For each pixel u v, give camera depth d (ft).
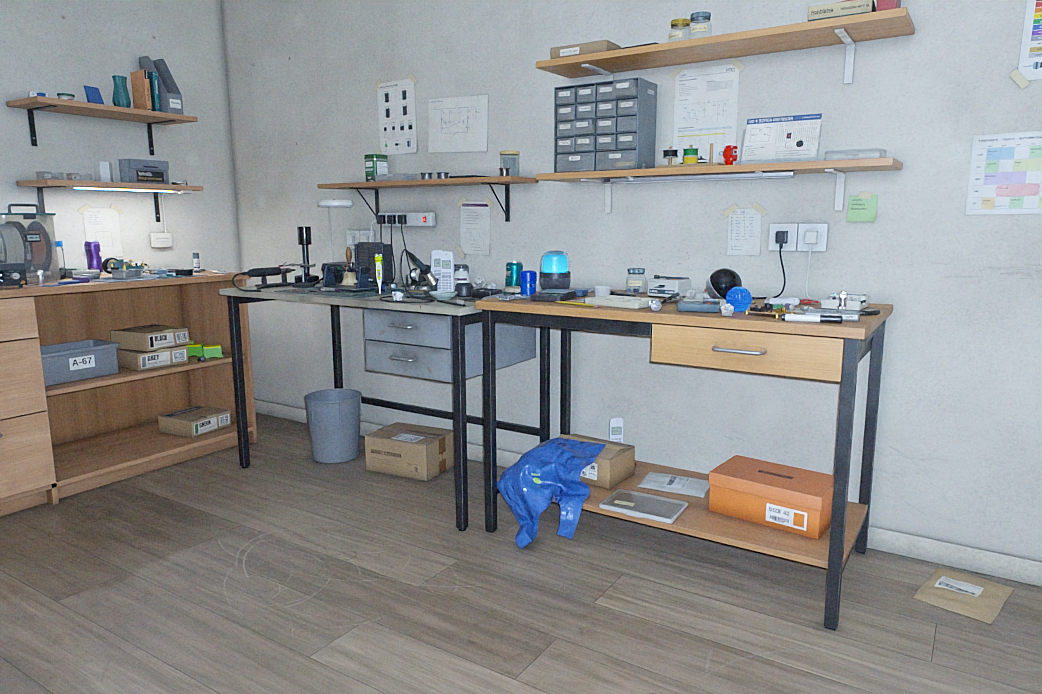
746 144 7.037
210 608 6.189
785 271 7.364
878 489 7.185
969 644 5.645
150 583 6.623
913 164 6.615
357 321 10.859
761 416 7.716
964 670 5.322
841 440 5.572
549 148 8.643
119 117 10.064
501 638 5.722
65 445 9.854
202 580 6.670
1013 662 5.421
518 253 9.103
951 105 6.394
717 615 6.047
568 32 8.289
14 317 7.901
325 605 6.224
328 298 8.178
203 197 11.518
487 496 7.599
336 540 7.482
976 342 6.551
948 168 6.474
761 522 6.588
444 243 9.730
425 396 10.327
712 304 6.248
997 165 6.276
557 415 9.139
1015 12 6.062
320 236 11.027
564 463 7.450
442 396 10.150
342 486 8.998
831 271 7.126
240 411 9.515
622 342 8.489
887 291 6.882
